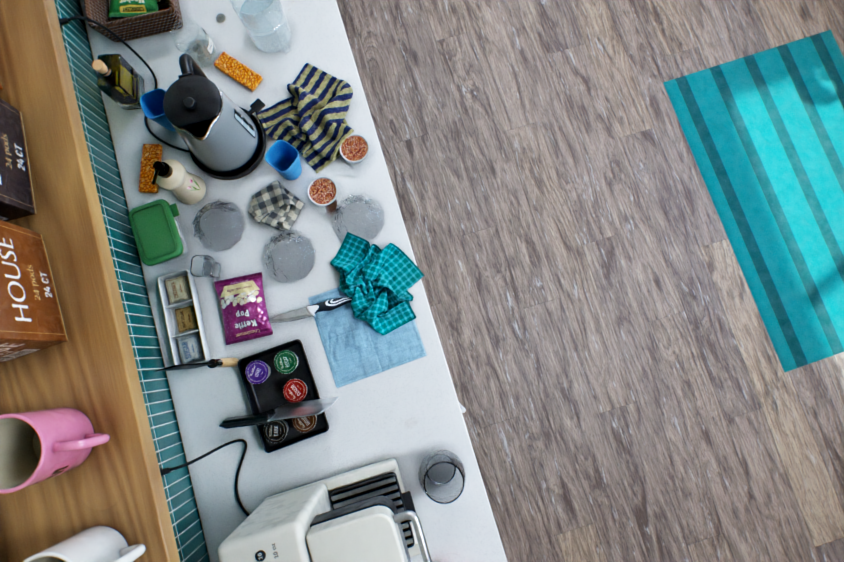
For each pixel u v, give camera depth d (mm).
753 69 2284
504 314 2133
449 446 1179
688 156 2232
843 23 2323
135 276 1195
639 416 2080
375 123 2243
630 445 2064
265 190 1237
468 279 2152
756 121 2250
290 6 1327
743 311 2141
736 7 2330
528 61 2287
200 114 1052
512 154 2228
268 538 858
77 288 682
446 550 1149
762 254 2169
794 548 2015
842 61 2292
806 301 2144
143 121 1281
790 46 2300
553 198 2202
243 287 1203
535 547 2009
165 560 636
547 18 2316
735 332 2129
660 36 2308
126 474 650
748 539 2018
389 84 2268
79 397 663
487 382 2094
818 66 2288
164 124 1223
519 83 2273
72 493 646
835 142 2240
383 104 2255
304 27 1319
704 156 2227
